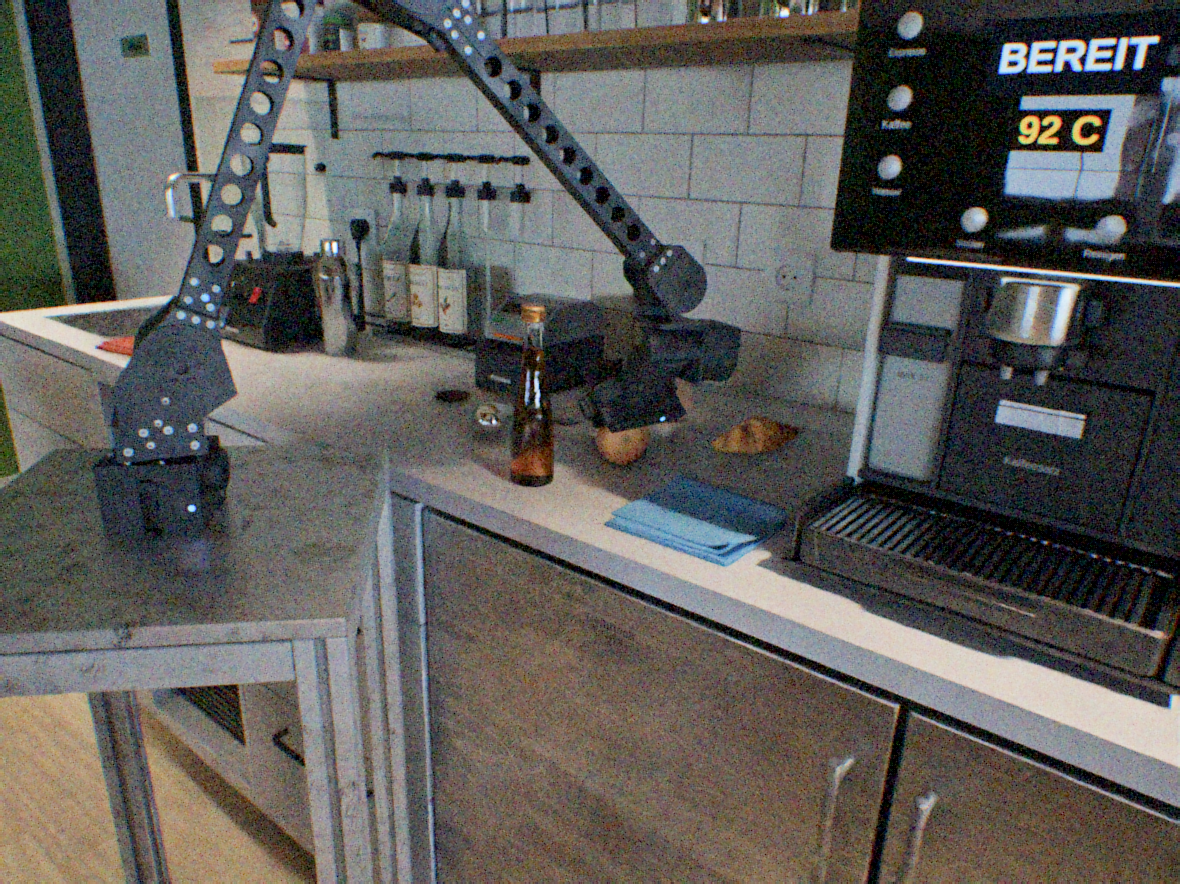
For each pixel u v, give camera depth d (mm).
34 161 3024
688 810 871
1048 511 767
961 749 663
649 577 818
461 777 1127
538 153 839
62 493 838
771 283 1349
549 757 996
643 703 874
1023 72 589
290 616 631
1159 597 735
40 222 3084
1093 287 642
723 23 1076
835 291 1298
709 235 1411
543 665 960
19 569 688
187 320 717
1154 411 695
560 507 943
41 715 1972
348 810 691
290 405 1283
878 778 717
